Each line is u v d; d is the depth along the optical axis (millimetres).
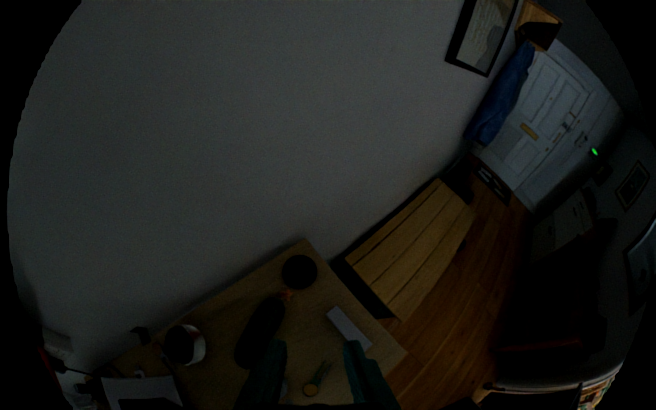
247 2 70
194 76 91
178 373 188
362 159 365
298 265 344
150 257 159
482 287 1225
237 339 259
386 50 184
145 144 94
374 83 223
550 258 938
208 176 164
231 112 136
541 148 1424
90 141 51
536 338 665
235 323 275
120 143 75
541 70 906
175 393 144
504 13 213
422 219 986
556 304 733
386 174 524
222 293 302
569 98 751
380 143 365
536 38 429
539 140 1405
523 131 1561
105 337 124
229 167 177
